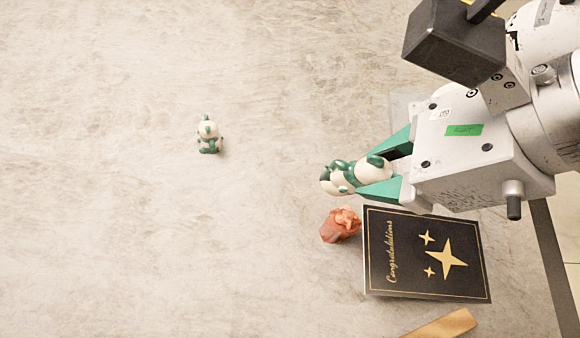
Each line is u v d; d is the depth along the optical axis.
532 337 0.532
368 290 0.493
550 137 0.215
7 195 0.573
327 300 0.536
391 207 0.603
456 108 0.277
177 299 0.524
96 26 0.726
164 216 0.574
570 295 0.564
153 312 0.515
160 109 0.655
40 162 0.599
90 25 0.727
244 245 0.562
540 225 0.609
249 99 0.676
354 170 0.330
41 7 0.739
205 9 0.763
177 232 0.564
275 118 0.662
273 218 0.583
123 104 0.655
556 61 0.224
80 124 0.633
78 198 0.578
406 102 0.675
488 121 0.249
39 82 0.664
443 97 0.294
